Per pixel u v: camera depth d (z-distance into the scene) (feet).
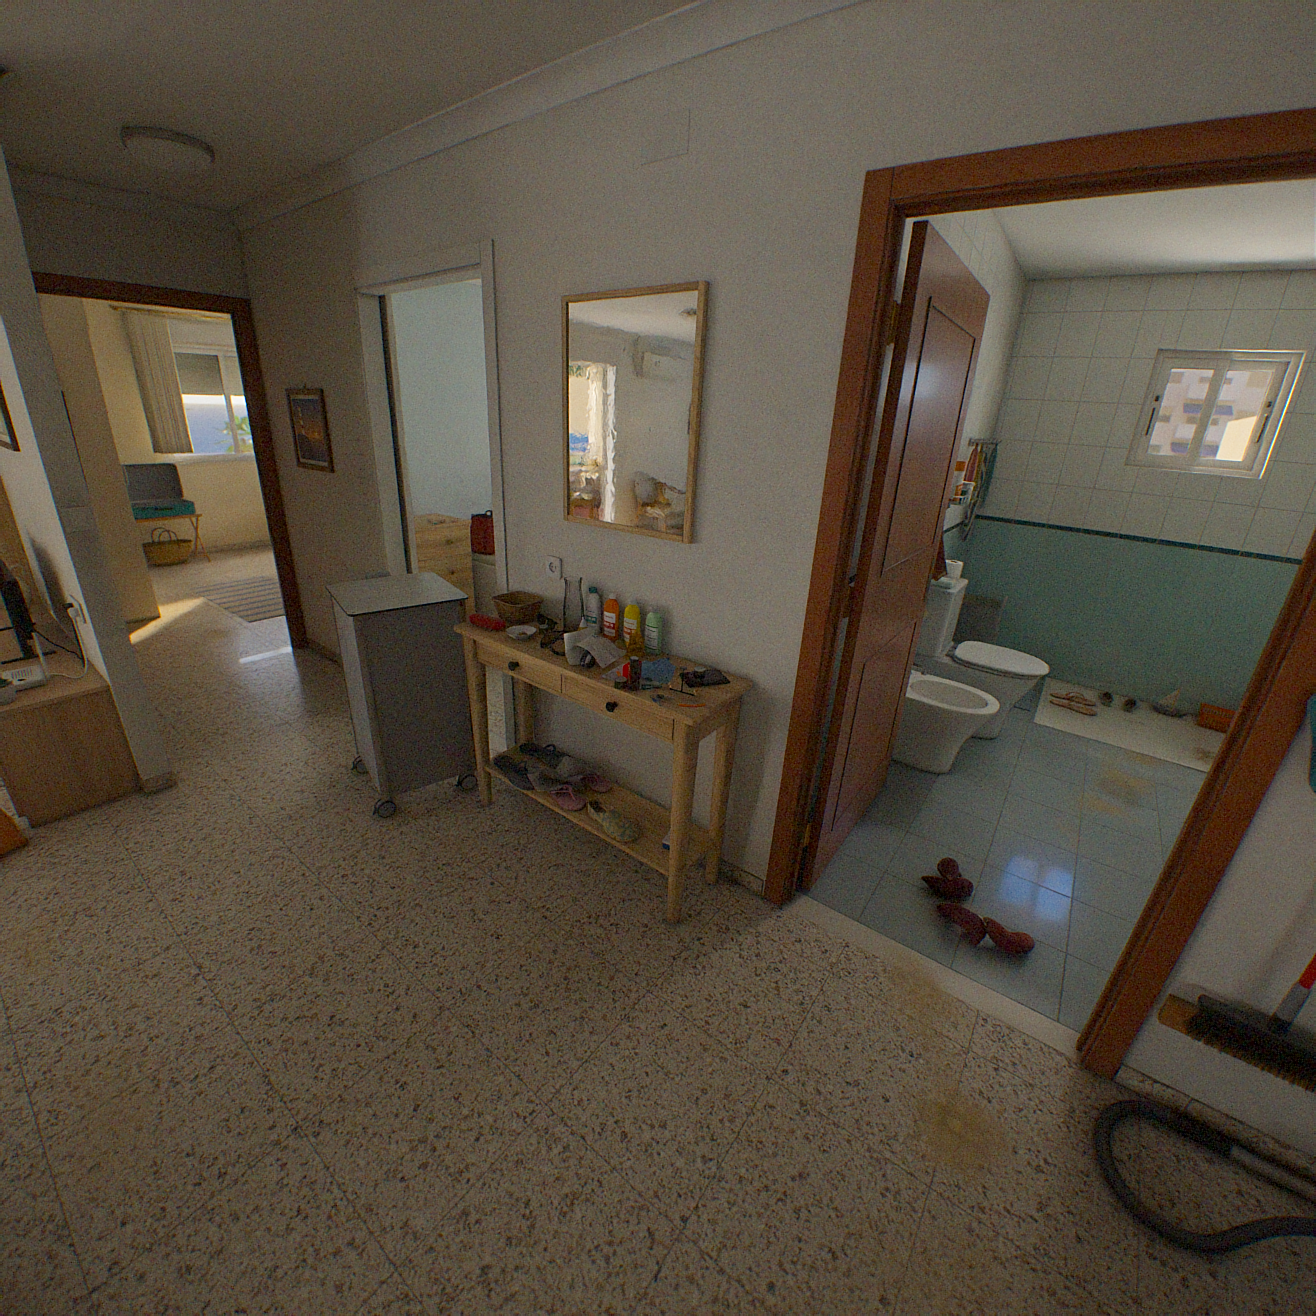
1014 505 12.725
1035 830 8.032
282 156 7.328
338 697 10.736
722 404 5.362
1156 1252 3.711
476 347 14.261
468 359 14.177
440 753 7.857
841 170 4.250
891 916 6.500
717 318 5.160
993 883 7.039
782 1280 3.581
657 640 6.448
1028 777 9.296
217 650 12.454
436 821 7.652
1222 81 2.985
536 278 6.258
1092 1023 4.935
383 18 4.586
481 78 5.471
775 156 4.494
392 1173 4.019
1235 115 2.996
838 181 4.283
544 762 7.895
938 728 8.898
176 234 9.278
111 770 7.550
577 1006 5.328
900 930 6.318
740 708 6.185
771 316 4.870
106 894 6.156
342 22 4.636
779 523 5.347
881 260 4.247
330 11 4.494
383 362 8.880
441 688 7.567
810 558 5.258
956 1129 4.454
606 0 4.321
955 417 6.588
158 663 11.693
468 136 6.247
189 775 8.256
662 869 6.155
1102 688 12.634
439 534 13.228
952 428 6.601
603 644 6.368
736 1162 4.208
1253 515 10.397
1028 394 12.011
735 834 6.715
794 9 4.079
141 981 5.244
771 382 5.029
